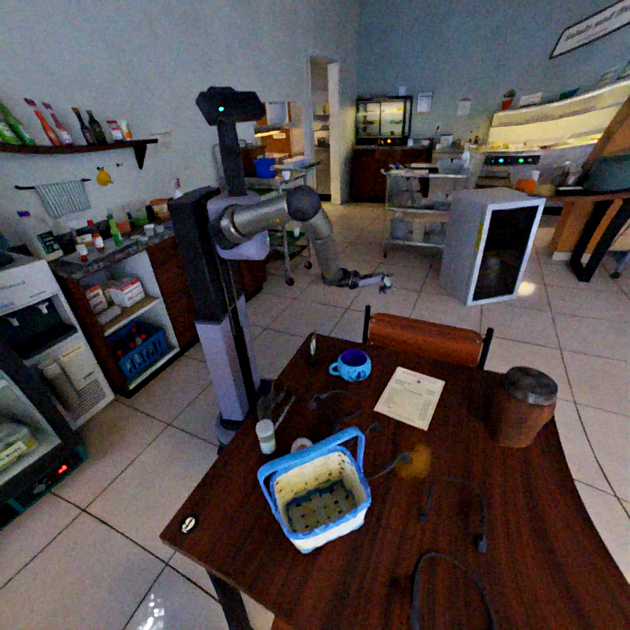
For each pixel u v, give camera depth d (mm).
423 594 593
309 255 3542
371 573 618
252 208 893
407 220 3700
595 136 4430
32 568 1385
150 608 1217
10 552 1446
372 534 674
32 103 1690
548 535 667
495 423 833
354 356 1114
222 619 1167
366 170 5530
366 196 5750
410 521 691
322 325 2663
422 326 1197
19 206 1761
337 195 5746
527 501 713
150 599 1233
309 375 1089
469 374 1051
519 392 753
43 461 1491
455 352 1177
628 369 2065
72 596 1291
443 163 3084
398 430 889
